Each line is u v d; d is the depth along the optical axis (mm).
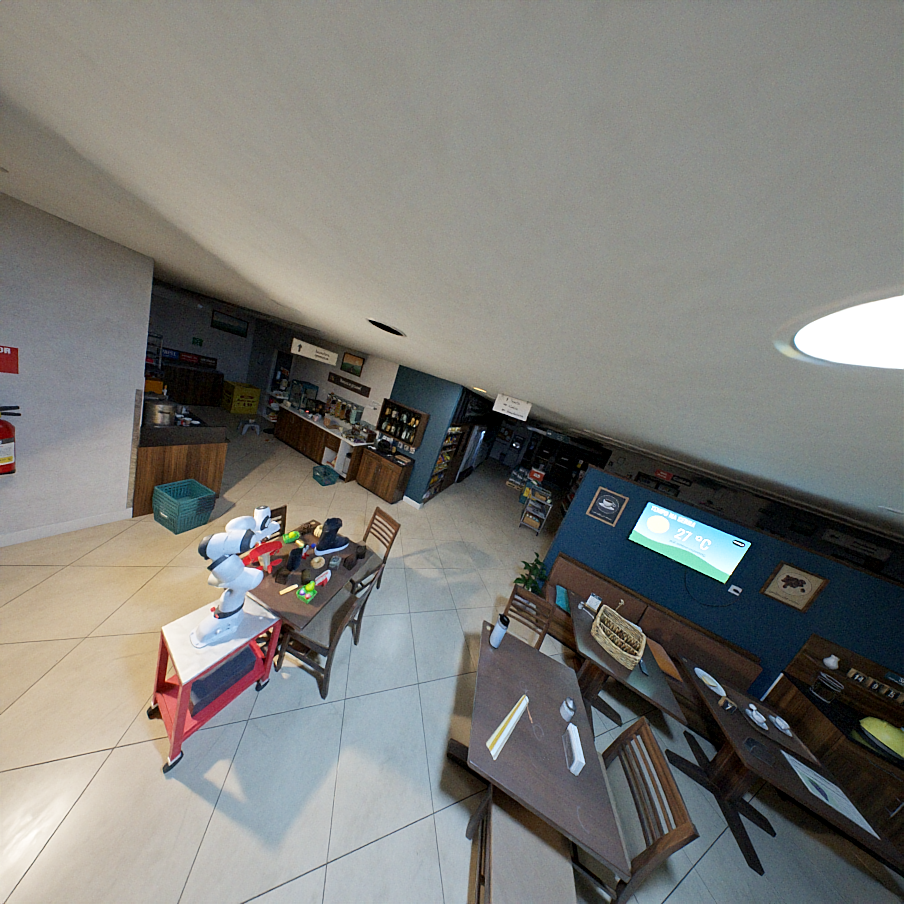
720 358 459
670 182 210
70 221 1543
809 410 541
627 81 162
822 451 797
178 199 612
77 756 1129
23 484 1780
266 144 329
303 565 1749
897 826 1699
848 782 1785
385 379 4662
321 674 1717
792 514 6579
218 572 1075
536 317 561
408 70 197
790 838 1733
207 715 1257
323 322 2142
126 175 580
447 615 2525
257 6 191
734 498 8432
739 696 1952
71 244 1606
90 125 429
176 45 242
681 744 2091
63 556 1869
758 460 1357
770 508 7177
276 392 5333
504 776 1073
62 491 1948
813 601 2135
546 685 1518
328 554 1921
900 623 1958
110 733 1215
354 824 1204
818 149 162
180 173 483
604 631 2010
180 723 1119
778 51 133
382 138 262
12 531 1813
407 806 1308
